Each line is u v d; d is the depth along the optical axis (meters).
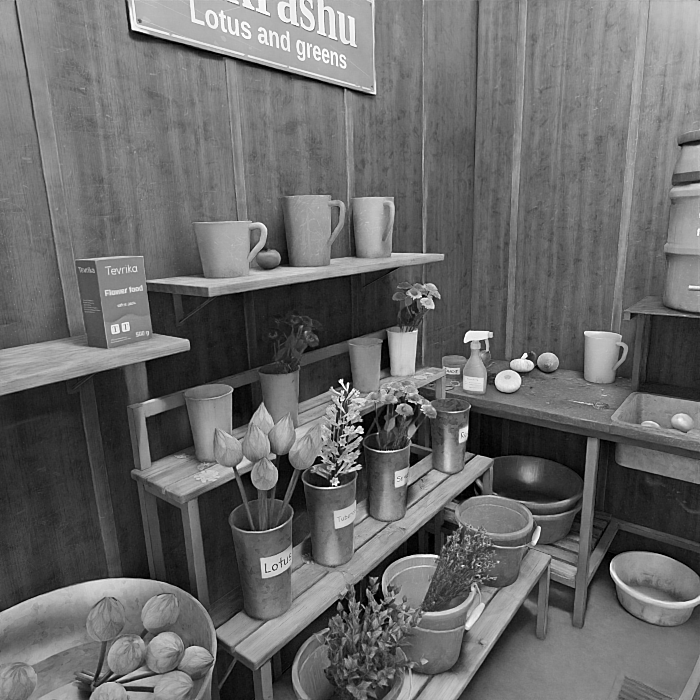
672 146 1.773
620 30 1.796
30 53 0.907
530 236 2.126
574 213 2.006
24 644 0.994
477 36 2.100
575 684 1.585
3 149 0.899
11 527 0.984
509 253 2.187
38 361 0.838
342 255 1.625
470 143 2.165
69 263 1.000
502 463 2.230
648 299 1.825
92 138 1.009
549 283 2.117
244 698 1.532
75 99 0.977
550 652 1.703
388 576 1.338
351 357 1.566
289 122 1.390
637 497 2.076
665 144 1.784
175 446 1.241
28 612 0.997
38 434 1.000
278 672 1.627
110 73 1.020
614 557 1.968
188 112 1.159
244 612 1.102
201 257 1.122
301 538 1.642
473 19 2.059
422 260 1.551
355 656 0.998
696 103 1.710
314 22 1.397
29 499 1.003
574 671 1.630
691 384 1.881
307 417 1.401
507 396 1.846
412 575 1.399
